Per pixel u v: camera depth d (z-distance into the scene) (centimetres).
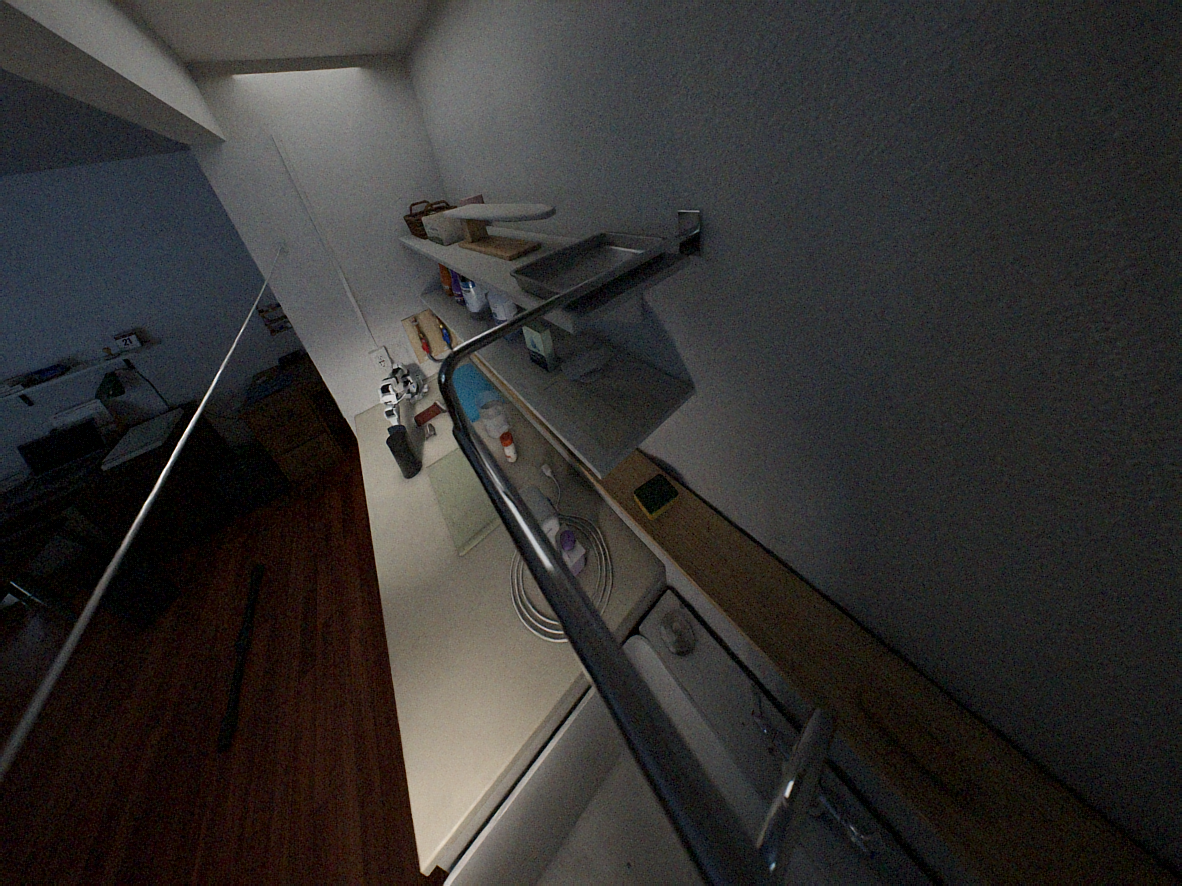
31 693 154.4
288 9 86.0
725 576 65.4
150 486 188.9
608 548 81.0
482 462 31.7
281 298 127.1
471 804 52.5
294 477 229.1
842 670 52.0
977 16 26.5
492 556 84.9
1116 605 32.1
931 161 31.3
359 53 123.2
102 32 52.6
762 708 57.8
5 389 177.2
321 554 185.8
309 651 146.6
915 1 28.7
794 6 35.0
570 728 61.0
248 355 247.6
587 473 92.4
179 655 155.8
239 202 114.6
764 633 57.3
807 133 38.0
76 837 113.2
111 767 126.8
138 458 184.4
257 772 117.9
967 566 41.0
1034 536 35.1
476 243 94.0
